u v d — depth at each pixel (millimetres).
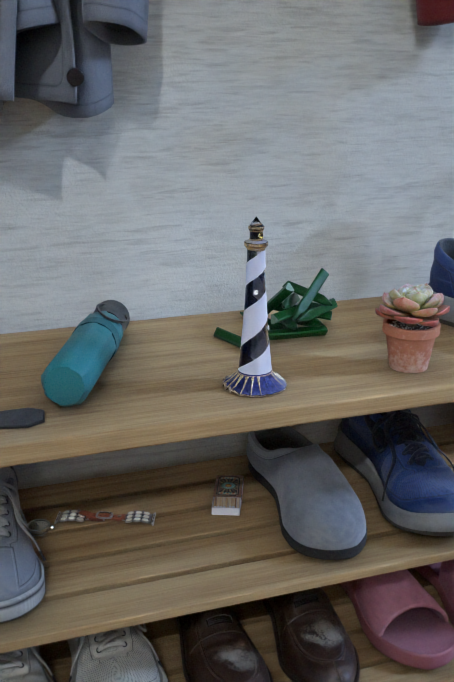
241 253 1137
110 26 924
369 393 858
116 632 992
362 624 1119
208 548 972
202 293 1138
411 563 951
